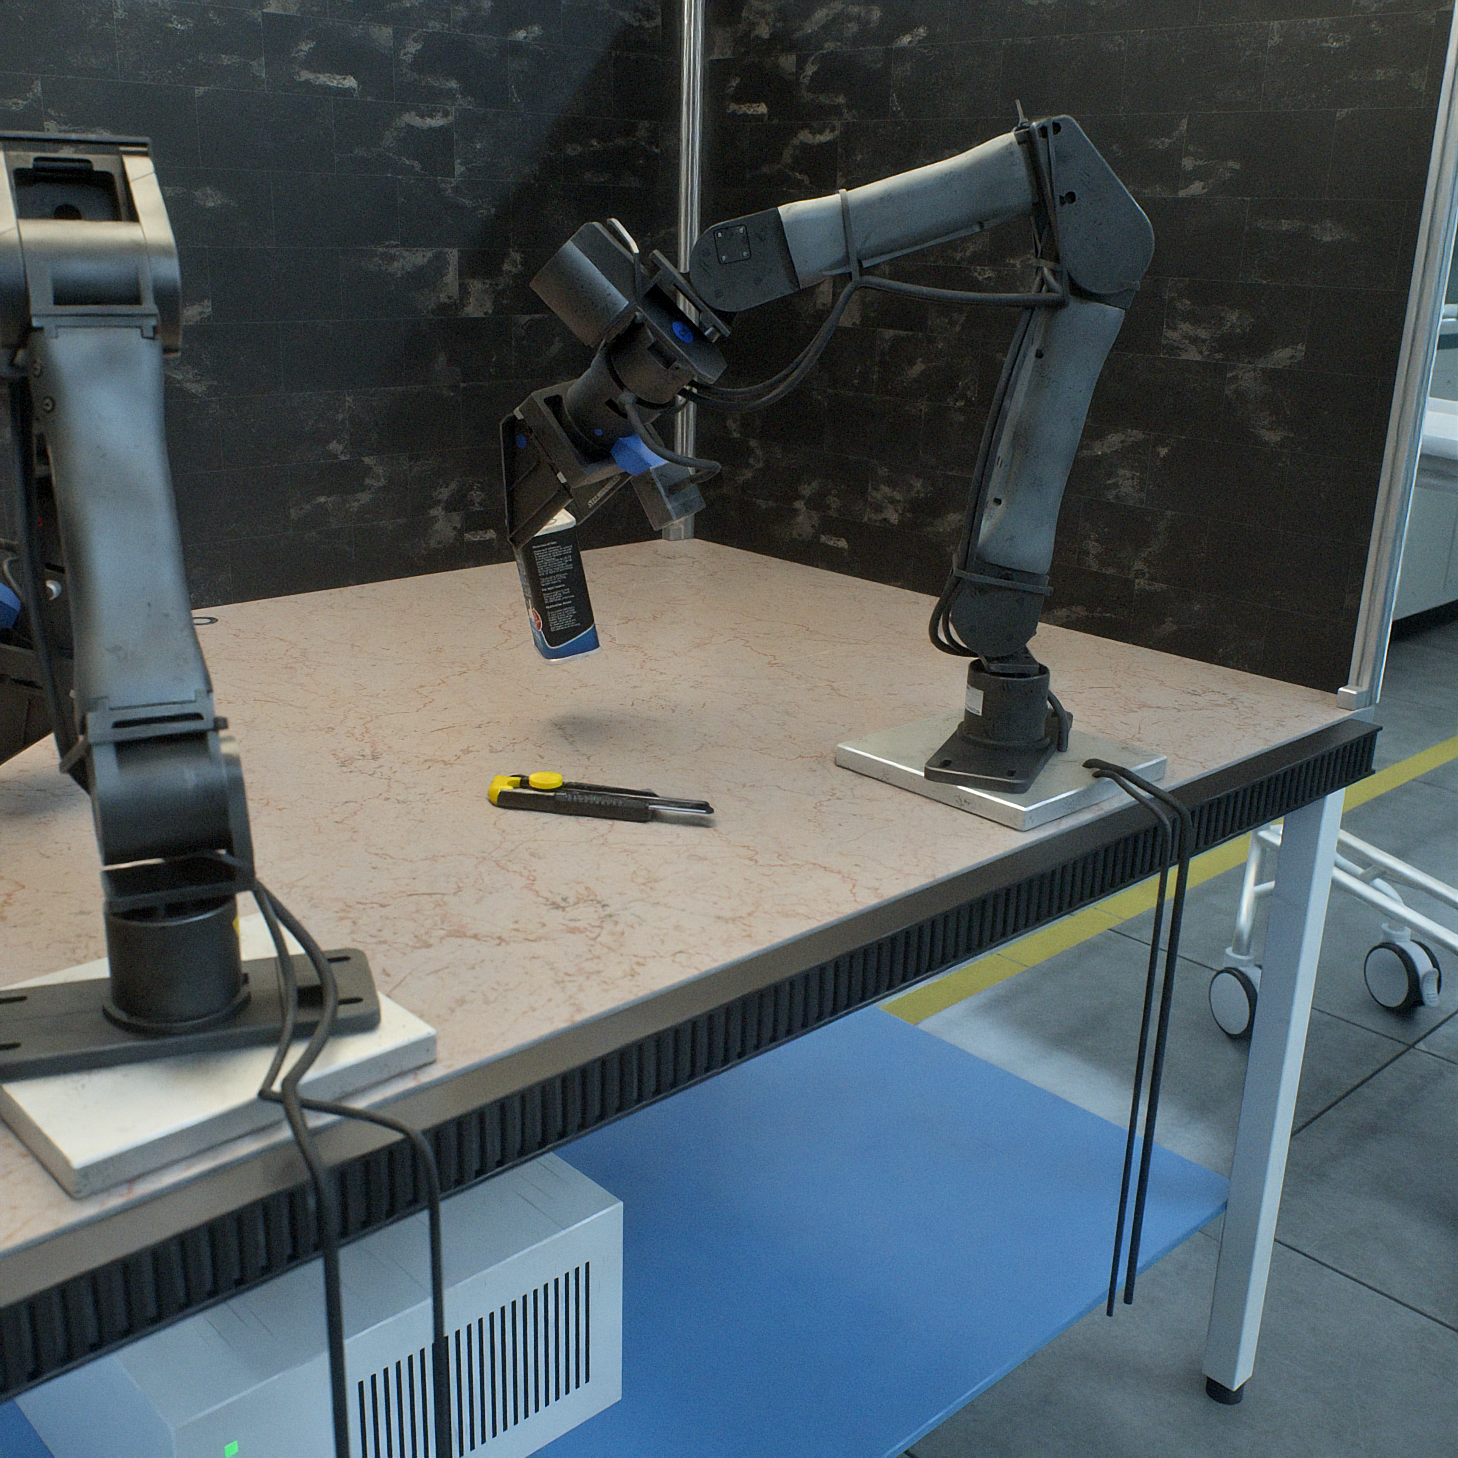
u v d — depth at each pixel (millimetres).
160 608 759
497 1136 774
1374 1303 1812
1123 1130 1714
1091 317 1086
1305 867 1458
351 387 1687
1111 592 1608
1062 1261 1495
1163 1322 1771
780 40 1784
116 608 751
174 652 754
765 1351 1365
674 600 1727
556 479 1163
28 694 1060
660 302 1104
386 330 1699
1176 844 1171
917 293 1074
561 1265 1214
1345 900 2896
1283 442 1442
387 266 1681
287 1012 743
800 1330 1392
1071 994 2514
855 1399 1313
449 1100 759
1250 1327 1623
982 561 1143
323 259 1629
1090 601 1629
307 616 1616
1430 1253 1904
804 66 1766
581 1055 803
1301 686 1475
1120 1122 2161
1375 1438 1610
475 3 1675
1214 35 1414
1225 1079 2277
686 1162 1633
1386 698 4153
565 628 1234
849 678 1457
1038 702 1182
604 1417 1286
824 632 1614
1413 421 1337
